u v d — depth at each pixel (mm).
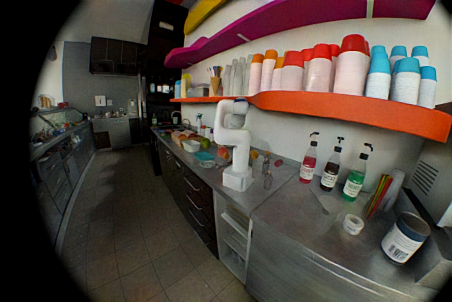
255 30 791
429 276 133
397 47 349
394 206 460
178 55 1192
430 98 261
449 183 198
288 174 777
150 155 2007
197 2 1414
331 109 372
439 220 193
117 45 2079
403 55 339
